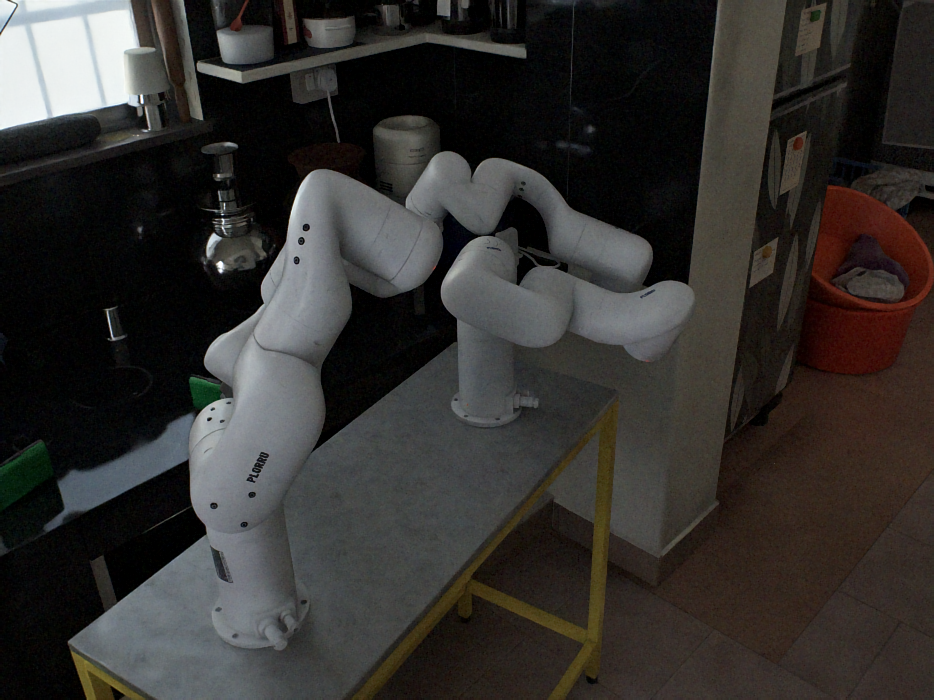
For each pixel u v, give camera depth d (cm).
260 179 208.7
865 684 197.3
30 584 130.8
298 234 95.0
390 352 172.0
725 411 220.5
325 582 123.5
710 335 199.7
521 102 212.9
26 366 171.0
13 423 154.4
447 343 182.6
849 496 252.0
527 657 206.2
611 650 207.3
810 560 230.7
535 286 137.7
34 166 170.1
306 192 96.2
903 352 318.8
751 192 191.1
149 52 181.2
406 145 213.6
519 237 218.5
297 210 95.9
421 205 155.1
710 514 234.1
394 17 202.5
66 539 132.8
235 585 110.7
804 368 311.3
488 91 218.7
